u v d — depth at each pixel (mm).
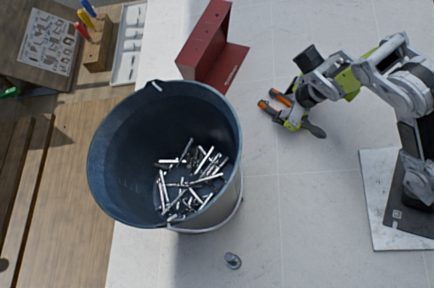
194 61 974
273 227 918
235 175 819
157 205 1007
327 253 865
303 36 1146
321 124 1007
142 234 987
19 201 1510
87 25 1758
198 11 1292
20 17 1789
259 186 971
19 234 1445
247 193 970
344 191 917
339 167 946
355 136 971
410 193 805
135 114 914
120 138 912
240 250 912
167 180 1032
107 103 1615
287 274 865
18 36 1748
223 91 1123
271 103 1070
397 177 882
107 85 1733
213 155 1022
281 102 1064
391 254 835
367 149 937
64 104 1668
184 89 884
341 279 836
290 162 981
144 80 1214
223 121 882
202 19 1031
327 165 955
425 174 729
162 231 978
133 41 1813
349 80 728
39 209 1461
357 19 1128
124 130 915
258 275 878
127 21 1882
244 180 988
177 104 925
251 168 998
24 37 1760
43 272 1344
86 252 1339
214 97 848
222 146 997
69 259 1342
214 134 976
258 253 900
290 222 914
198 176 1016
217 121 913
